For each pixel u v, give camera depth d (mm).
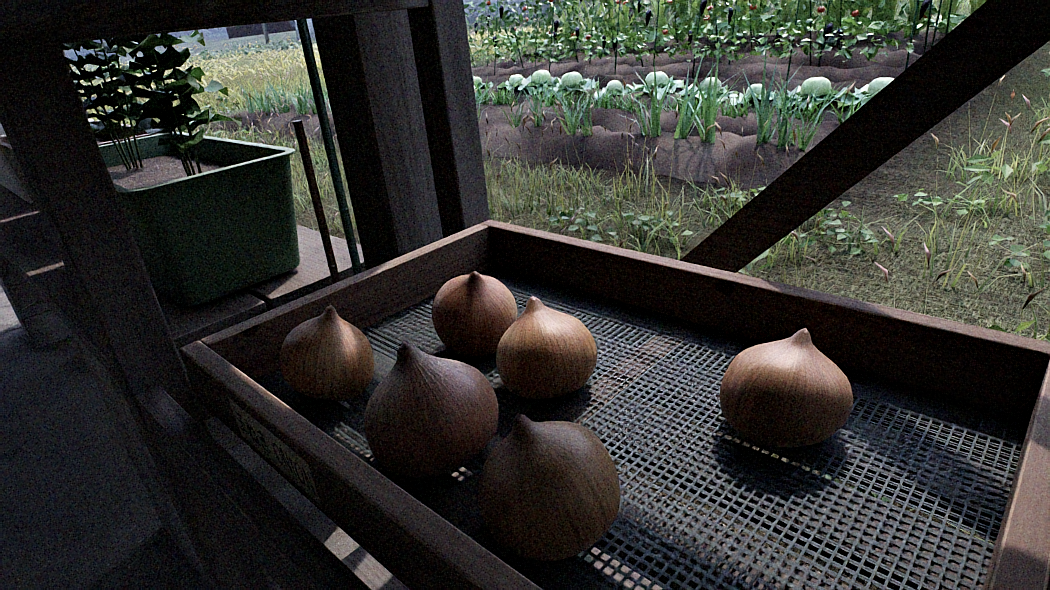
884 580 291
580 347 411
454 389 349
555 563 308
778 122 2756
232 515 388
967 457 338
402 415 339
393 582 717
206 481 407
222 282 820
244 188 800
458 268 626
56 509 1123
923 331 386
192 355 442
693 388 433
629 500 336
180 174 948
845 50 4518
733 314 480
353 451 397
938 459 341
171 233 751
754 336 474
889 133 409
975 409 374
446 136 680
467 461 360
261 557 374
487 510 297
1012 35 347
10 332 1886
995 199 2147
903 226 1932
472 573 247
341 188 741
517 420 305
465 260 631
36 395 1514
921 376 397
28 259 1100
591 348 419
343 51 711
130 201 723
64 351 1727
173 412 467
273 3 509
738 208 2385
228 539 589
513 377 410
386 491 295
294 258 890
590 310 556
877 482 346
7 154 1317
